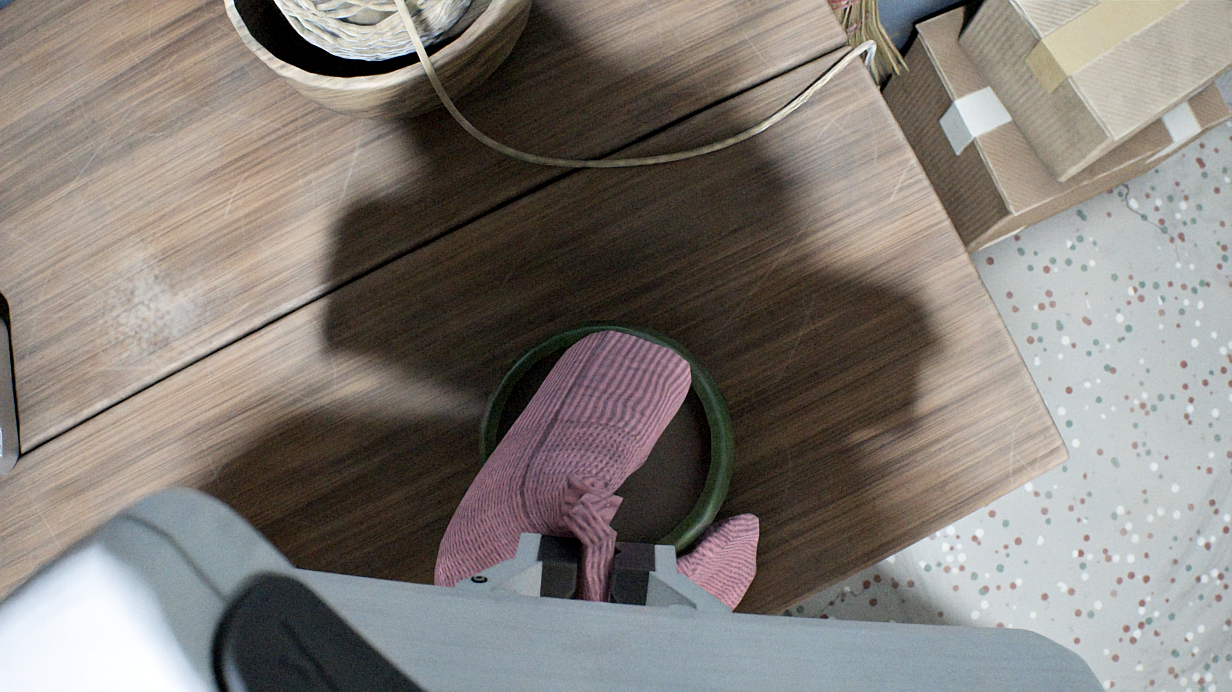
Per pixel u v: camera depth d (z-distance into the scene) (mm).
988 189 1047
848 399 369
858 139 381
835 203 379
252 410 379
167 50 400
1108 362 1212
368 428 376
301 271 385
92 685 68
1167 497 1186
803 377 371
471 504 272
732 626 192
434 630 180
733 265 377
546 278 380
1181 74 868
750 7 390
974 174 1066
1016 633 196
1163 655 1161
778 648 185
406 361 378
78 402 382
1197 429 1195
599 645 181
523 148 387
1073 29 877
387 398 377
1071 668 183
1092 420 1204
